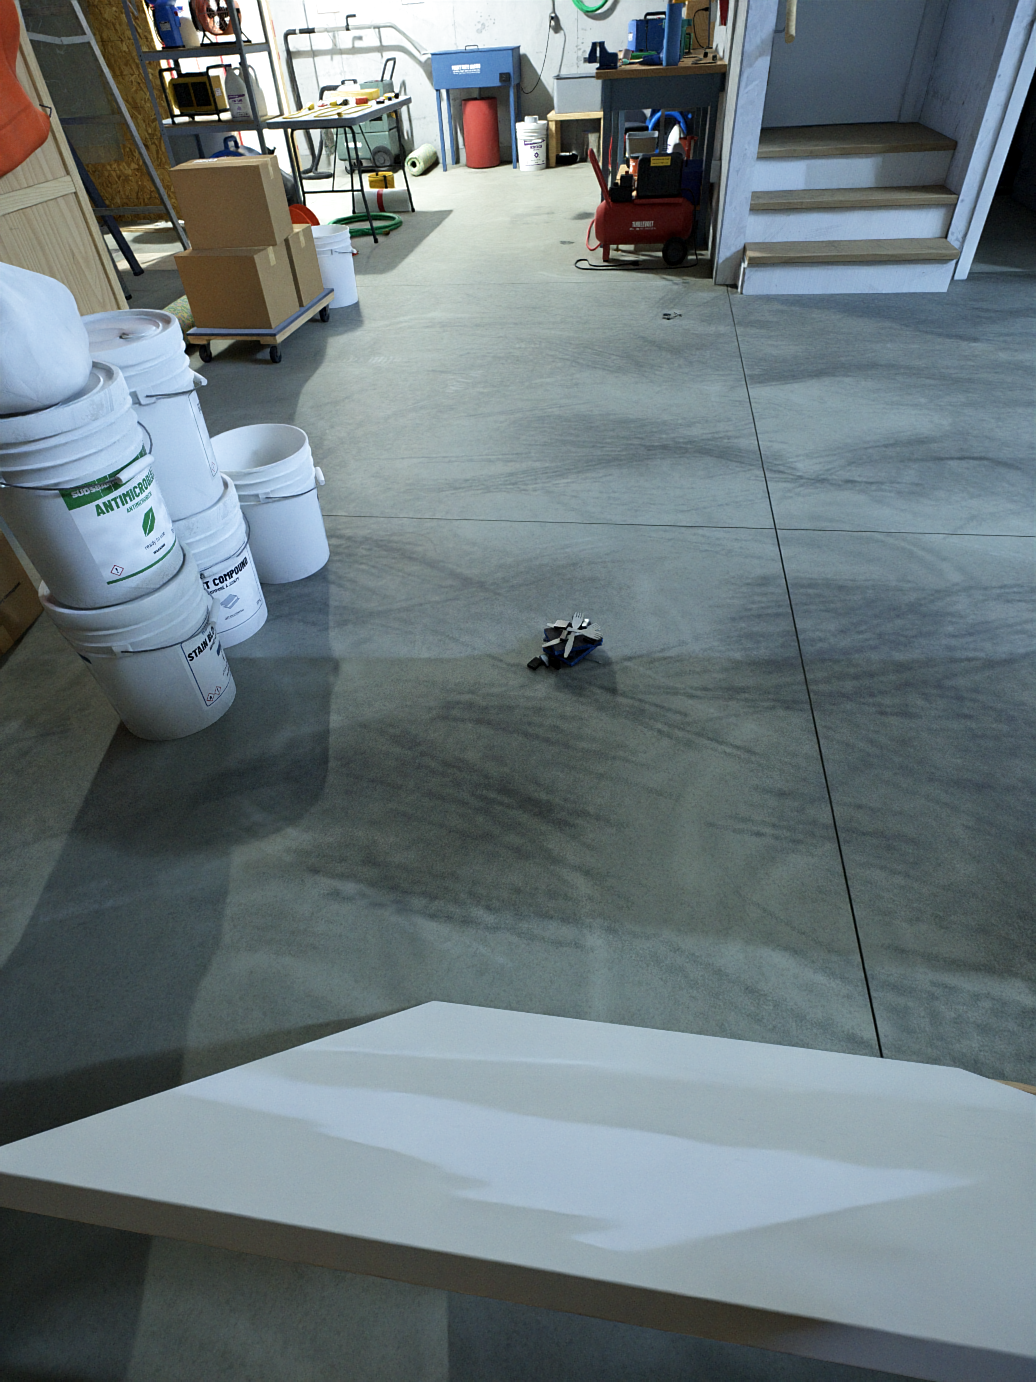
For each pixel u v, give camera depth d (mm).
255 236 3385
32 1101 1131
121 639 1486
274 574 2129
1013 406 2770
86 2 5613
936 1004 1166
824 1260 319
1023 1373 255
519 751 1612
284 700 1776
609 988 1213
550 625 1869
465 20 7300
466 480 2566
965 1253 346
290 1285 949
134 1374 894
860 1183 441
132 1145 365
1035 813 1421
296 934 1316
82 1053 1181
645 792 1510
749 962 1233
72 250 2740
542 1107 544
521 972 1241
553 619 1955
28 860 1467
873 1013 1167
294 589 2125
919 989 1185
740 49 3541
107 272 2904
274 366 3540
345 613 2025
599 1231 323
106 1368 899
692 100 4344
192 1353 905
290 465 1955
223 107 5066
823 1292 288
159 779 1608
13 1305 949
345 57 7636
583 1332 900
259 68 7596
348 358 3568
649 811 1474
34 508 1290
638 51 5076
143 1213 304
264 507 1980
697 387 3069
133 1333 922
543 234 5314
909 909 1288
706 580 2048
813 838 1406
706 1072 789
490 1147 430
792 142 4084
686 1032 1155
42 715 1783
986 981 1188
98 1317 935
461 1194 349
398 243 5350
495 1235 307
